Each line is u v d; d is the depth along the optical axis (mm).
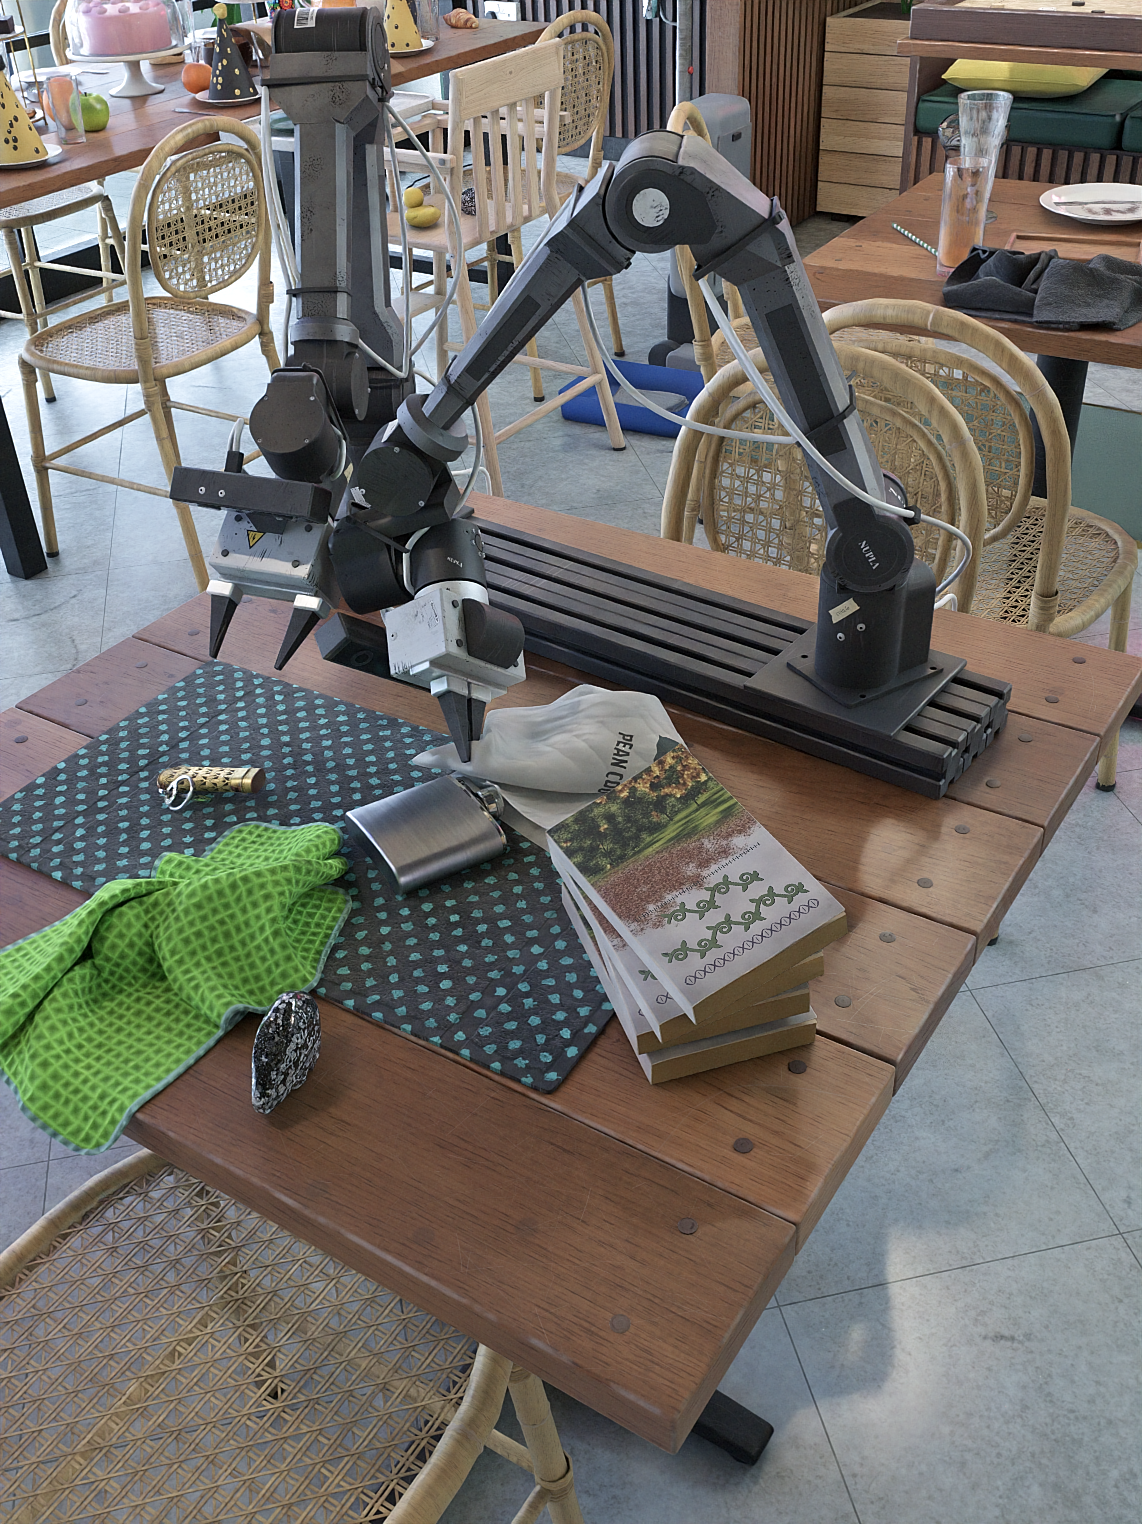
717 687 1169
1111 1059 1867
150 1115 873
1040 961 2017
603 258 952
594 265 962
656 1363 727
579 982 944
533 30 3891
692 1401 716
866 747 1114
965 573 1528
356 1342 1082
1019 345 1911
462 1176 826
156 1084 888
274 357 3020
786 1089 868
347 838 1077
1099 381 3705
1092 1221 1670
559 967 956
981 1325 1570
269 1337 1595
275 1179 830
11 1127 1854
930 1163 1746
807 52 4632
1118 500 3145
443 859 1019
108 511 3331
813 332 981
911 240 2225
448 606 1071
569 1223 797
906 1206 1698
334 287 1190
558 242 962
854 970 947
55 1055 899
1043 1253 1639
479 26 3976
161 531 3235
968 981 1991
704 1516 1416
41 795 1138
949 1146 1766
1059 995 1963
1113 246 2138
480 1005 931
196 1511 984
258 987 944
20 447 3659
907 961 951
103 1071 899
